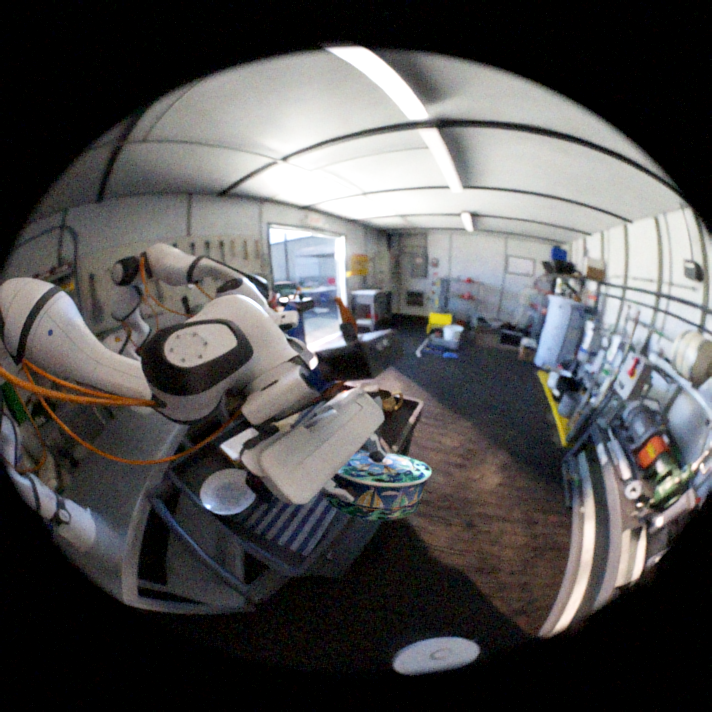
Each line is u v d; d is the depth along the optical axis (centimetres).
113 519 17.9
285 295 718.8
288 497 16.9
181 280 44.6
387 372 258.7
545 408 174.8
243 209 166.5
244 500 37.8
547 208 141.4
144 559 33.8
